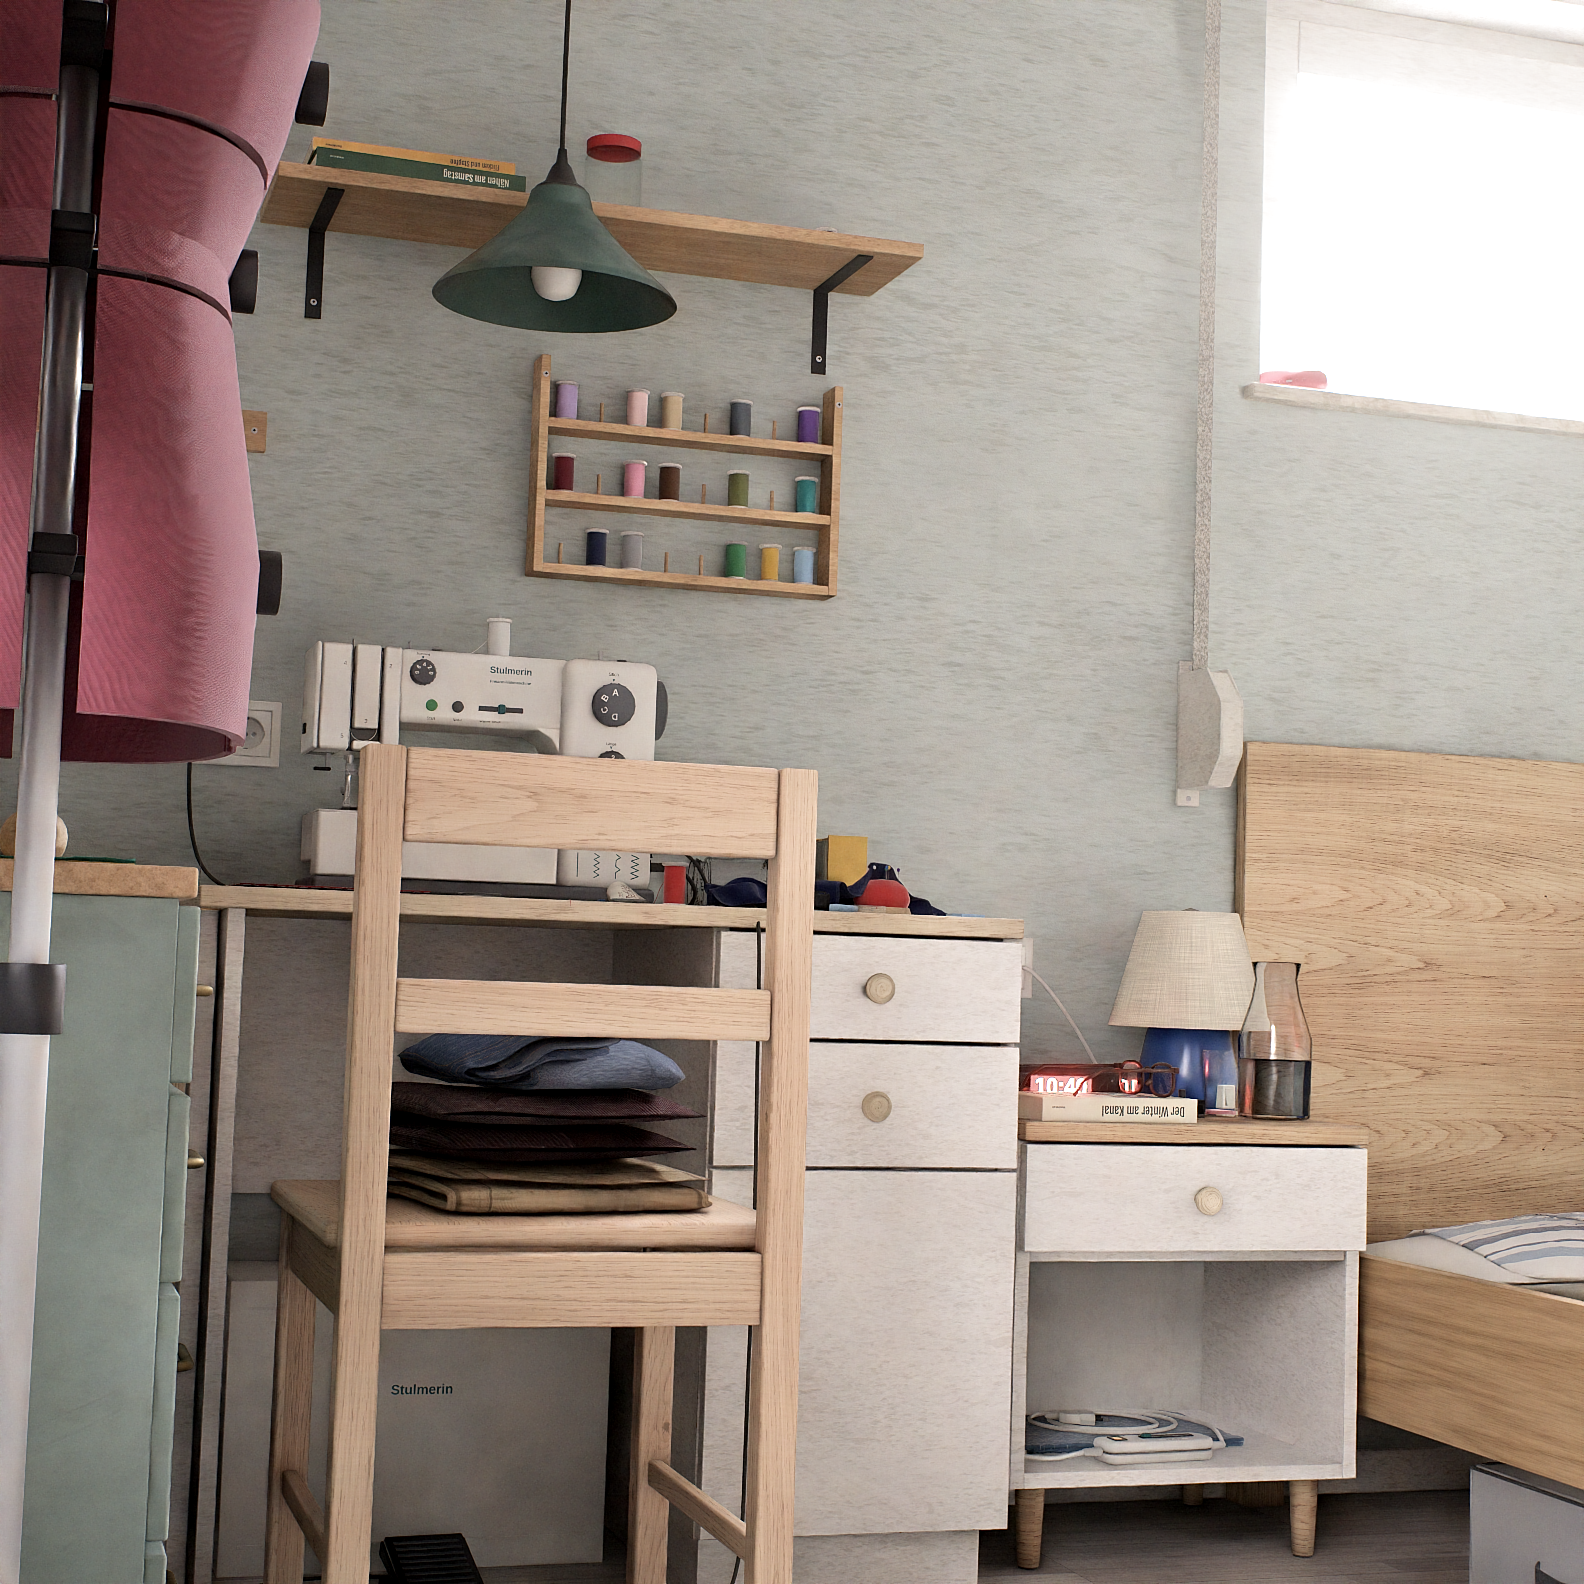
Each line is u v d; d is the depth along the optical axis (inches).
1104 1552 118.64
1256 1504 130.43
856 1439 106.14
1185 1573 114.91
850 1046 107.22
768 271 127.10
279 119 56.34
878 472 130.72
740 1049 105.71
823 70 131.26
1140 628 134.77
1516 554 142.33
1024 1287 113.99
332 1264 85.29
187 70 53.04
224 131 54.37
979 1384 108.00
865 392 130.79
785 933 86.44
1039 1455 116.13
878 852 129.32
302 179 114.68
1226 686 131.47
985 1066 109.05
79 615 63.82
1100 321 135.25
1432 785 137.85
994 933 109.60
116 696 50.59
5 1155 55.51
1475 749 140.66
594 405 126.24
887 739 129.89
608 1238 85.23
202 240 54.53
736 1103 105.50
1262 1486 130.60
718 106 129.34
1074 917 132.46
